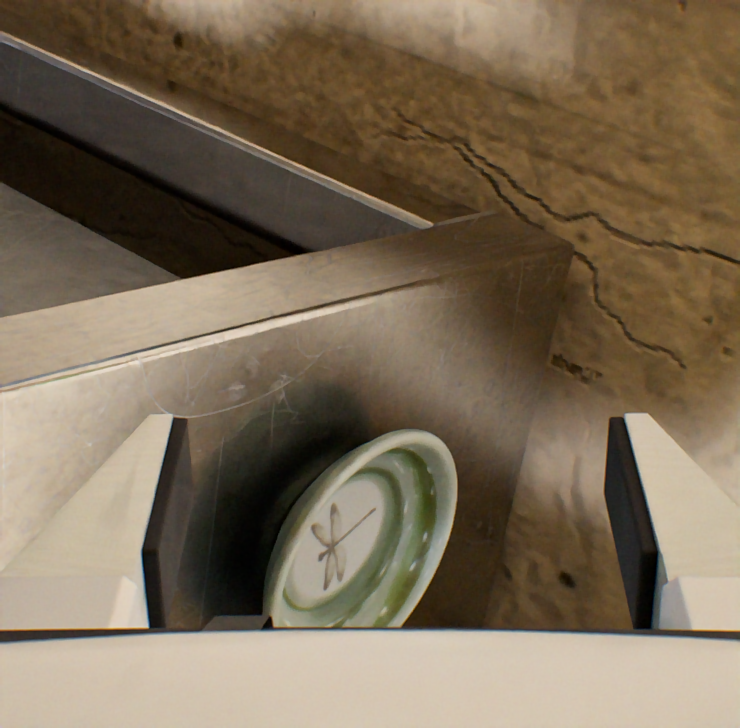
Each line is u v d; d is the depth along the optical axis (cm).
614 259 59.7
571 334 61.6
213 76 73.2
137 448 19.0
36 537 17.4
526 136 61.5
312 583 51.0
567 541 63.5
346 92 67.7
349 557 52.2
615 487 19.1
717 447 58.0
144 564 17.4
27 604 16.0
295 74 69.6
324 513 49.9
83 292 58.7
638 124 58.0
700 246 57.1
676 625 15.8
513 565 65.7
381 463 51.2
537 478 64.0
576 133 59.9
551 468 63.5
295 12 68.9
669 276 58.2
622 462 18.7
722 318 57.0
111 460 18.8
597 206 59.8
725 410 57.5
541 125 60.9
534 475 64.1
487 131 62.8
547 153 61.0
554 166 60.8
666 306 58.5
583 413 61.9
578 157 60.0
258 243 73.1
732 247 56.2
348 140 68.0
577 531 63.1
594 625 63.3
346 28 67.0
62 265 61.0
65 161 82.0
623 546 18.5
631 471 18.5
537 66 60.6
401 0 64.7
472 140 63.4
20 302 56.7
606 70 58.5
